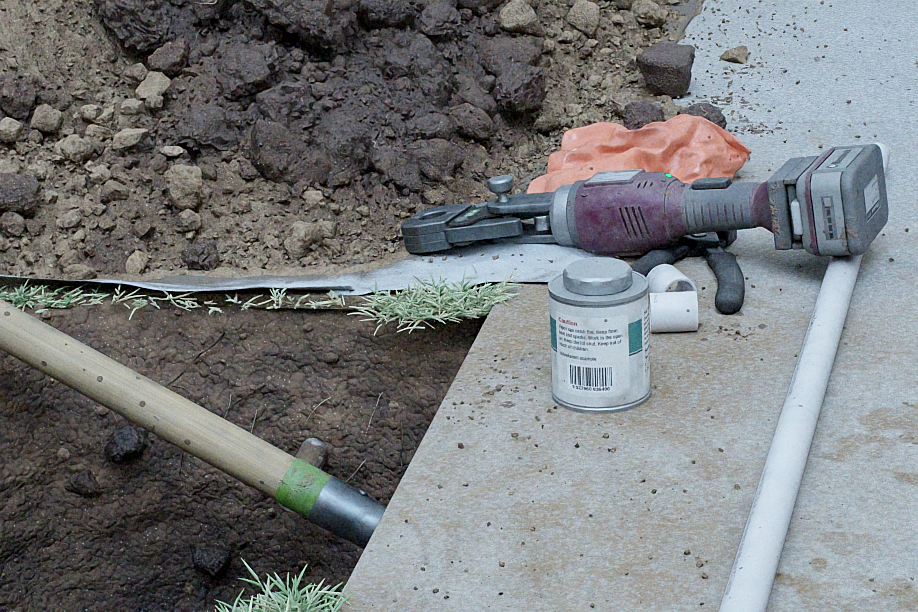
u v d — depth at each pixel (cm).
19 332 174.6
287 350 191.6
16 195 201.8
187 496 192.5
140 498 191.7
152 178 205.3
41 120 215.2
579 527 141.2
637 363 158.7
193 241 201.9
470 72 239.7
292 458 173.2
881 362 165.4
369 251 200.2
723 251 188.5
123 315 192.4
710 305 179.3
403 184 209.6
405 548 139.7
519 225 193.1
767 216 183.4
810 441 148.7
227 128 208.3
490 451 153.5
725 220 185.9
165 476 191.9
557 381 160.4
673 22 278.6
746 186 185.9
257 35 233.0
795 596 130.7
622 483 147.3
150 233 201.9
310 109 211.1
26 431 188.1
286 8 228.6
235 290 193.0
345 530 171.4
